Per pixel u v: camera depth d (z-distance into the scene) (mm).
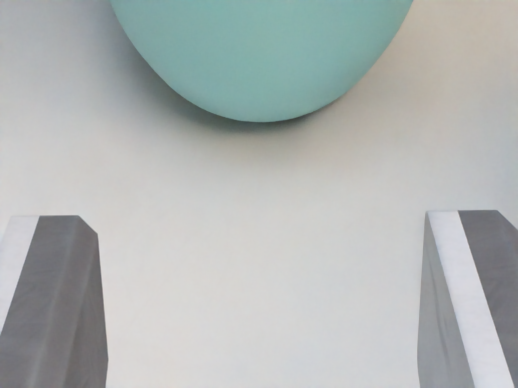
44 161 313
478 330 118
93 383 139
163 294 292
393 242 293
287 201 301
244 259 294
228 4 253
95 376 140
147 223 302
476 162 303
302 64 272
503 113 309
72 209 305
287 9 254
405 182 301
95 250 142
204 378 280
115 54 328
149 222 302
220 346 284
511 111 309
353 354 280
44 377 116
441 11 327
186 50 272
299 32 261
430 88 315
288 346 282
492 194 298
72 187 308
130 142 314
